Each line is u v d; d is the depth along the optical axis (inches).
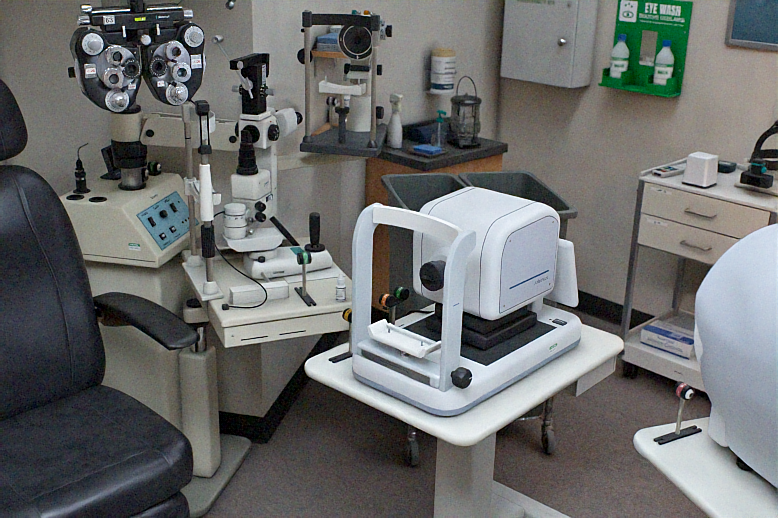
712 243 132.01
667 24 149.25
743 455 74.50
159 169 113.52
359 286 86.16
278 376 132.90
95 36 81.24
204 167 91.54
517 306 88.72
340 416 136.64
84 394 96.50
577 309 175.40
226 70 112.43
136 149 104.94
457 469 98.39
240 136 101.60
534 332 93.35
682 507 117.56
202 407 114.93
